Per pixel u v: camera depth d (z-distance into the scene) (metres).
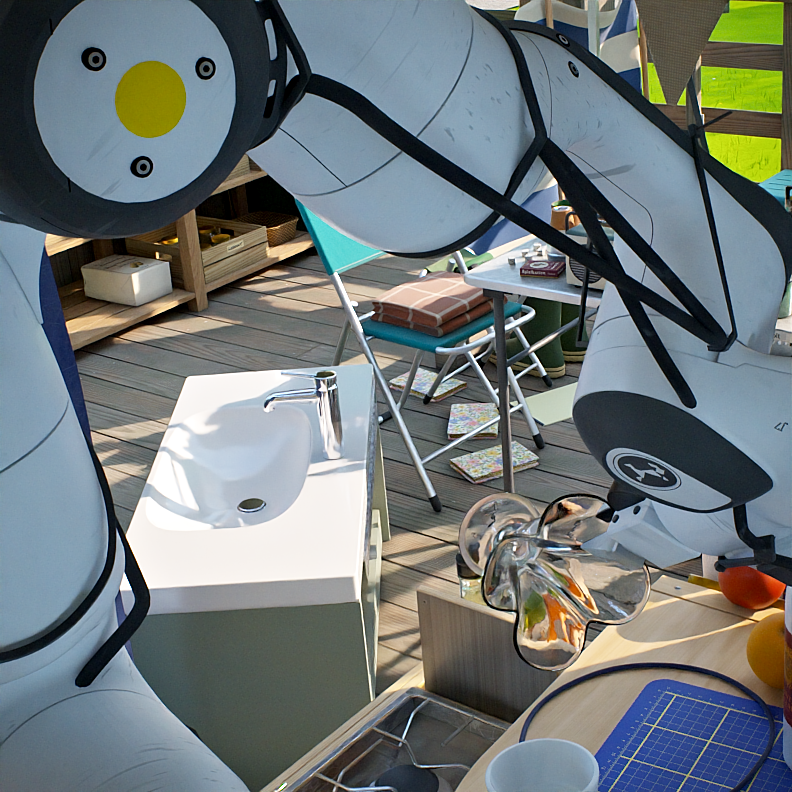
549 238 0.590
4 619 0.511
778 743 1.168
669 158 0.707
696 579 1.425
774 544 0.794
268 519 2.943
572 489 3.760
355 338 4.922
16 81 0.407
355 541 2.610
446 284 3.773
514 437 4.083
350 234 0.603
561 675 1.289
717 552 0.837
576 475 3.832
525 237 4.798
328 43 0.517
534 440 3.987
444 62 0.545
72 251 5.530
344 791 1.422
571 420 4.159
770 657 1.210
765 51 5.169
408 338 3.618
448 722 1.510
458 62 0.550
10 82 0.407
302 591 2.513
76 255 5.550
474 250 4.635
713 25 1.024
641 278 0.738
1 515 0.497
